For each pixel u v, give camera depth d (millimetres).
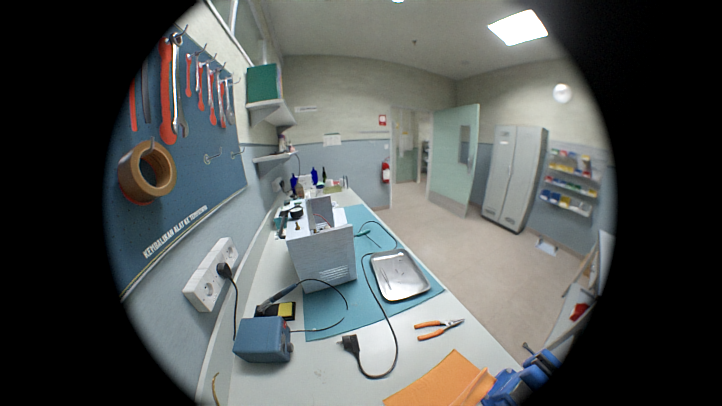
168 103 180
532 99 1407
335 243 450
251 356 230
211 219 383
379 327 375
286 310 406
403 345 316
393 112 4274
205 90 313
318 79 2030
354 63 2076
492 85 1984
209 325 242
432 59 1987
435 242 2089
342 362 284
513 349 612
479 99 2363
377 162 2857
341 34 1422
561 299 745
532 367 111
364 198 3040
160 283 152
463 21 942
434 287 479
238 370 218
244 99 666
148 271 133
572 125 951
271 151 1259
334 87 2153
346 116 2390
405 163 5021
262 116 793
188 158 278
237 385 181
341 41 1582
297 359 282
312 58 1863
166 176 180
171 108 193
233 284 361
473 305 1097
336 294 489
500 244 1809
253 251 605
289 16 949
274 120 1184
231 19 387
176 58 141
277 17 916
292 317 393
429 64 2183
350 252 483
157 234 167
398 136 4604
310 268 447
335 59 1969
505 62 1458
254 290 488
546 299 839
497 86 1900
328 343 332
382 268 586
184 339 151
